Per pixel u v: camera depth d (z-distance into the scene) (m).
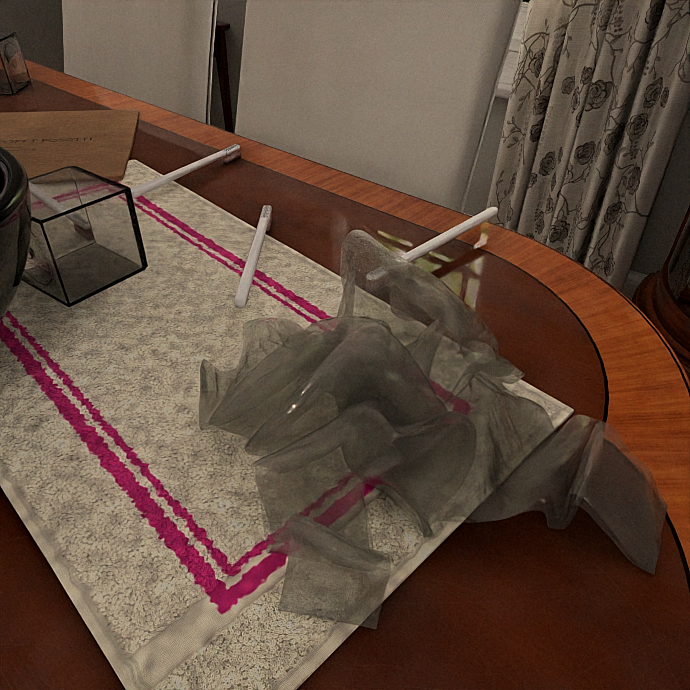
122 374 0.405
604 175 1.580
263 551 0.300
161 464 0.343
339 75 0.881
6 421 0.367
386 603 0.283
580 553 0.308
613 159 1.584
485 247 0.573
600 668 0.263
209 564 0.293
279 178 0.696
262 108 0.992
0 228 0.332
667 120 1.402
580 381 0.417
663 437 0.376
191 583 0.285
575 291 0.512
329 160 0.930
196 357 0.422
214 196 0.651
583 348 0.448
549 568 0.300
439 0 0.765
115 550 0.298
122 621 0.270
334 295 0.491
